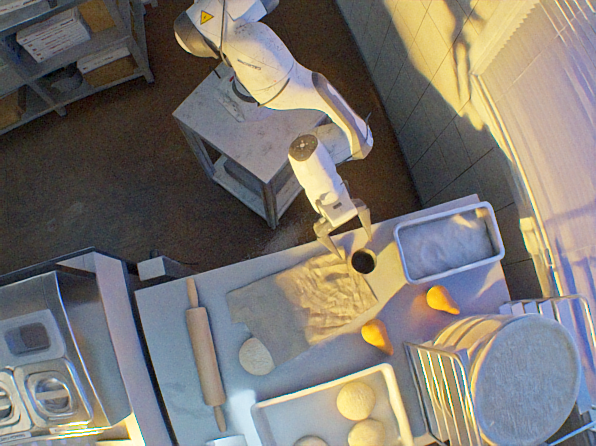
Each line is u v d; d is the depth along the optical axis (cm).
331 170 87.2
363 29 206.5
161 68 226.6
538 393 75.0
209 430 104.4
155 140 216.3
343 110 82.0
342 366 109.2
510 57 99.0
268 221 193.1
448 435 88.0
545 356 76.9
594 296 88.9
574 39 73.4
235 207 208.8
